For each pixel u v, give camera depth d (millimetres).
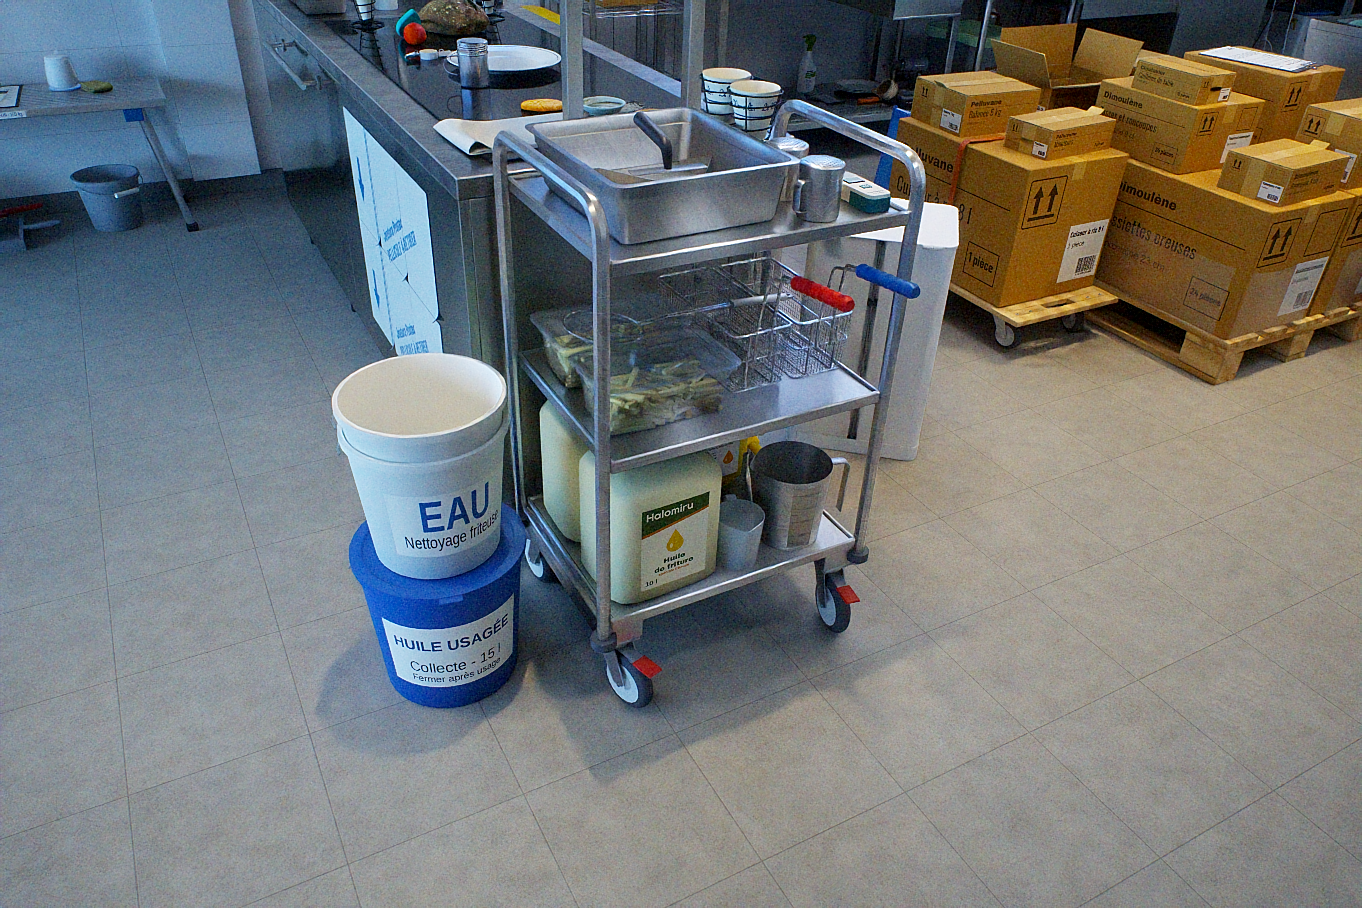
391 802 1707
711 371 1847
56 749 1775
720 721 1883
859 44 5350
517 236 1816
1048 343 3279
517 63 2402
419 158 1891
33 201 3880
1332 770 1836
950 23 4782
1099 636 2115
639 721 1876
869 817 1715
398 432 1804
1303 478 2654
